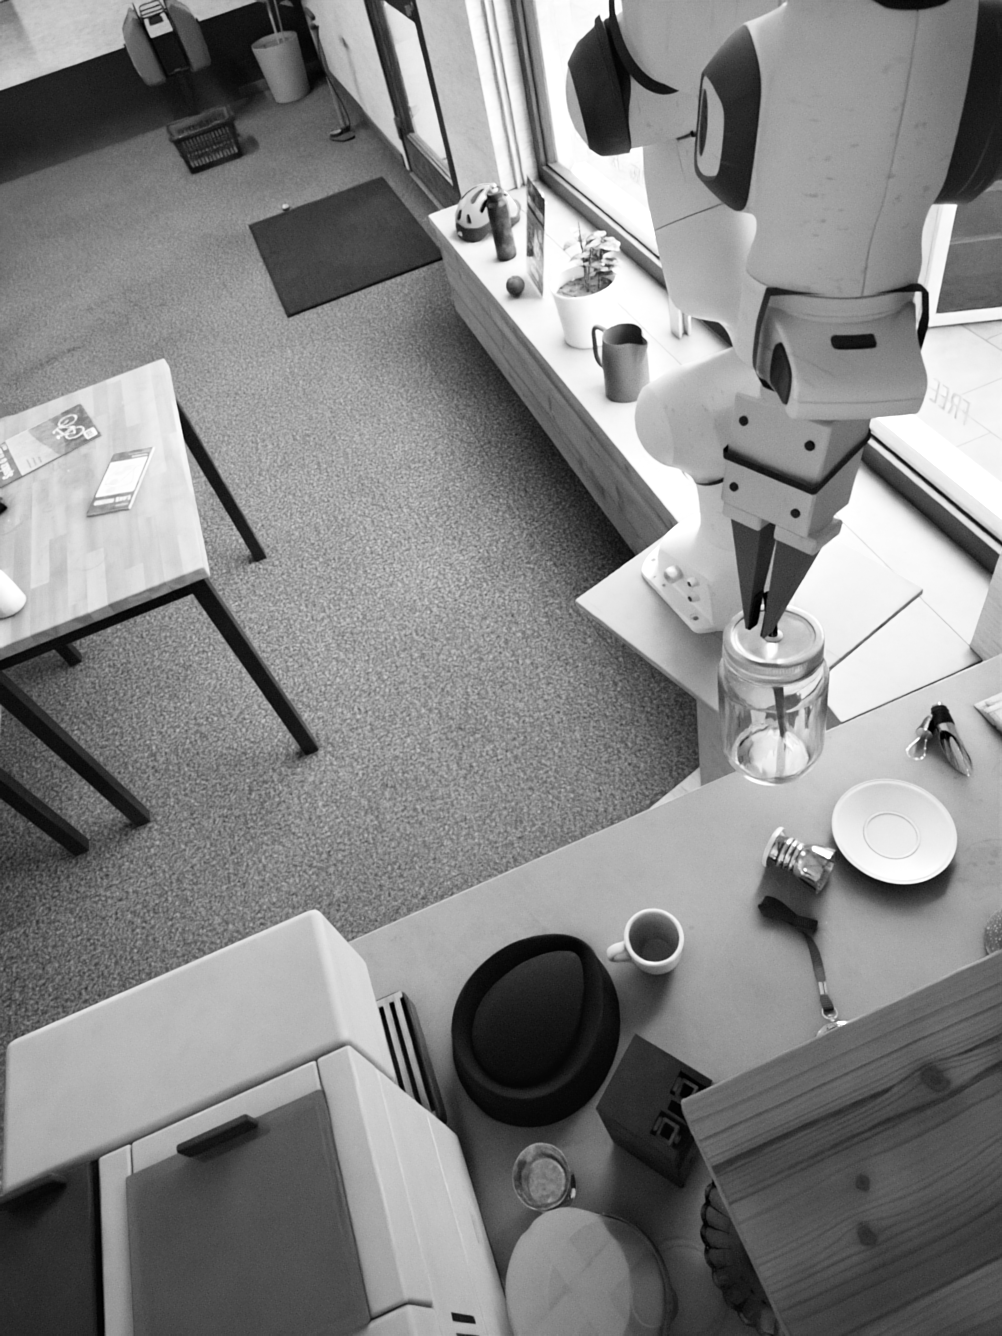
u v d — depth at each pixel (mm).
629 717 2256
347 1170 565
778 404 490
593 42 750
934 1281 388
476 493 2952
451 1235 676
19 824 2443
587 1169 835
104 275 4769
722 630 1189
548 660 2430
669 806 1057
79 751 2104
